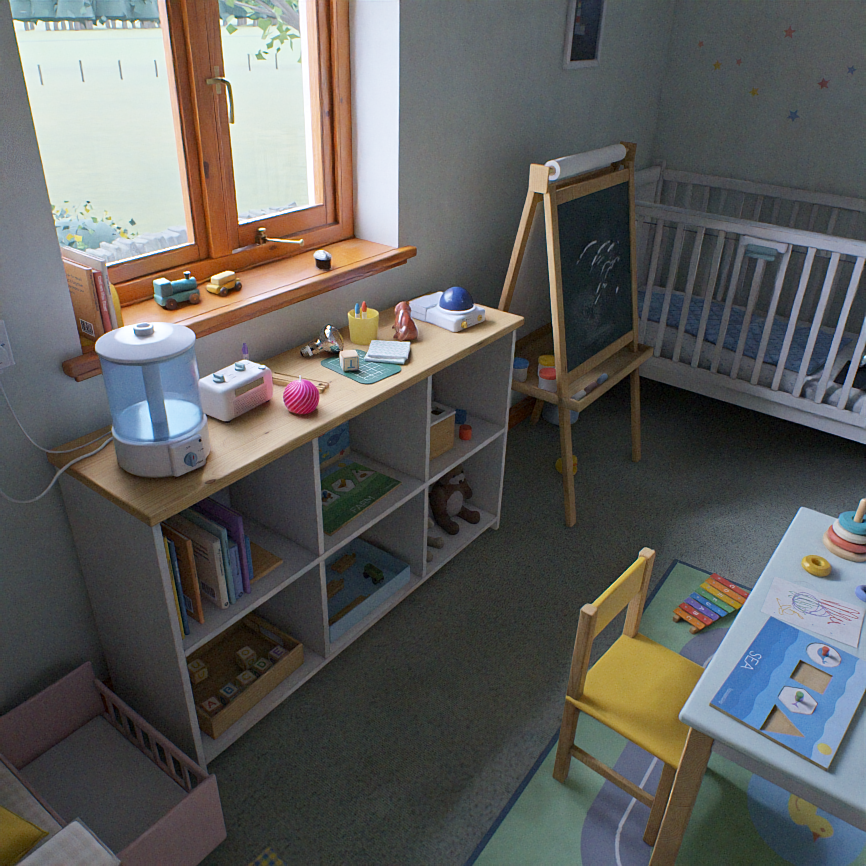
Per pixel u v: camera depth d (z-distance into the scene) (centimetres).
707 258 351.9
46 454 150.1
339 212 222.9
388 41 197.5
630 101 313.9
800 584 160.1
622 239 259.0
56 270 142.8
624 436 315.4
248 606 165.2
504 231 267.2
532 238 234.3
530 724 188.4
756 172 324.8
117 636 168.7
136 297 177.8
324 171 215.3
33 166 133.3
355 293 214.1
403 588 222.0
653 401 344.0
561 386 239.1
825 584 160.3
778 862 158.2
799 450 309.3
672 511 269.6
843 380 273.9
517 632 216.0
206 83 173.7
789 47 299.5
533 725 188.2
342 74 206.4
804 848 161.0
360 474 210.2
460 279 254.6
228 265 196.5
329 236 222.7
